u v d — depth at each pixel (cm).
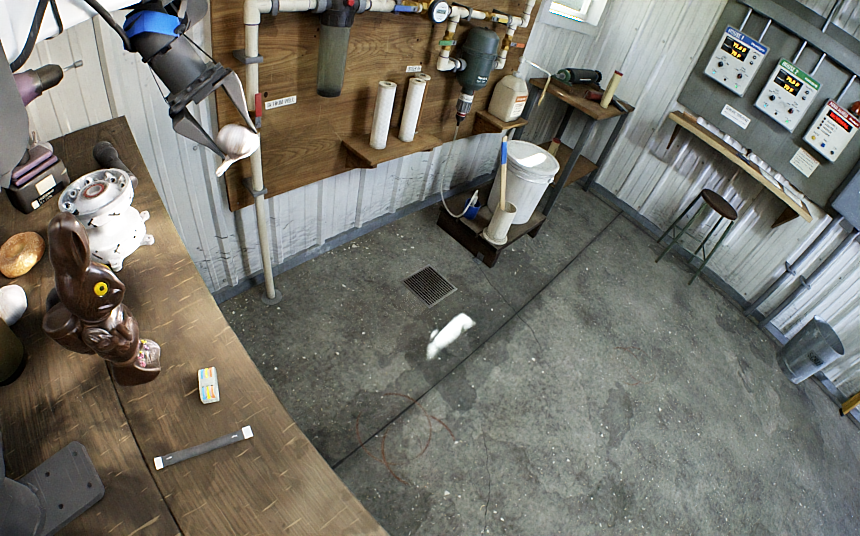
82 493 23.6
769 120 175.0
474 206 195.3
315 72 106.1
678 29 193.7
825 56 132.0
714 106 198.3
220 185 111.0
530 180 178.7
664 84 219.1
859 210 141.3
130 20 28.2
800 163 169.9
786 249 198.5
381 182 176.1
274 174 121.4
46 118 56.9
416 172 192.0
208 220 115.6
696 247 250.6
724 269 239.3
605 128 266.1
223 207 117.4
